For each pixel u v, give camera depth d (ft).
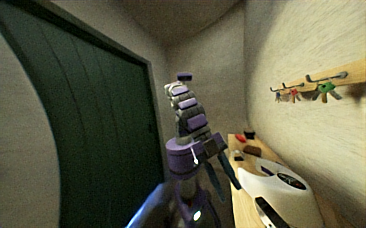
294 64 1.247
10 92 1.818
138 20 3.910
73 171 2.492
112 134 3.079
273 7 1.795
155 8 3.568
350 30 0.851
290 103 1.329
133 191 3.617
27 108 1.875
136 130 3.785
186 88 1.052
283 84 1.124
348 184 0.969
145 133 4.156
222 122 4.556
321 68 0.981
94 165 2.746
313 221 0.959
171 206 2.746
